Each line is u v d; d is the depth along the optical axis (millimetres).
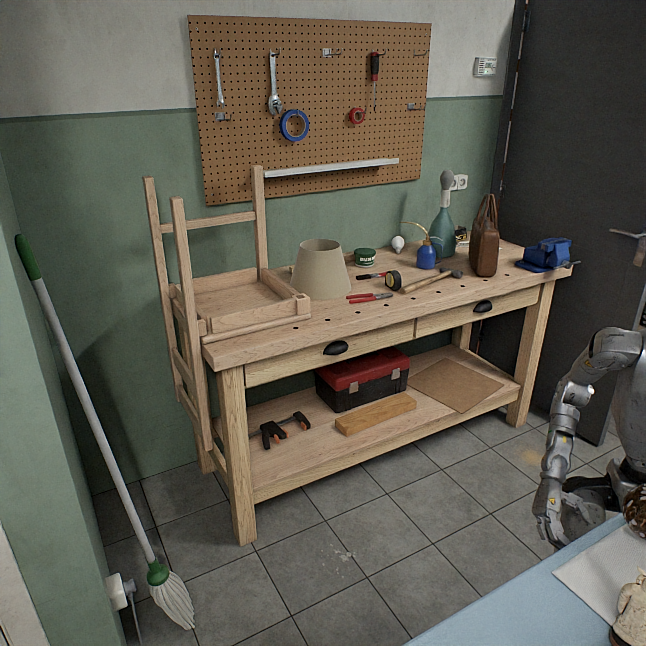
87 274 1868
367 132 2170
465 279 2108
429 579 1869
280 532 2060
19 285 871
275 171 1935
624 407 1153
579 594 842
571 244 2390
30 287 1348
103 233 1840
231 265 2130
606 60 2062
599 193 2215
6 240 819
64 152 1683
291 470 2017
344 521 2108
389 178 2313
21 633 1074
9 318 840
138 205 1861
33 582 1054
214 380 2307
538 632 788
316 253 1897
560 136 2322
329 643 1663
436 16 2140
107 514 2139
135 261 1934
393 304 1896
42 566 1050
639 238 2096
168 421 2273
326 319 1787
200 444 2271
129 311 1997
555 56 2258
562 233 2423
